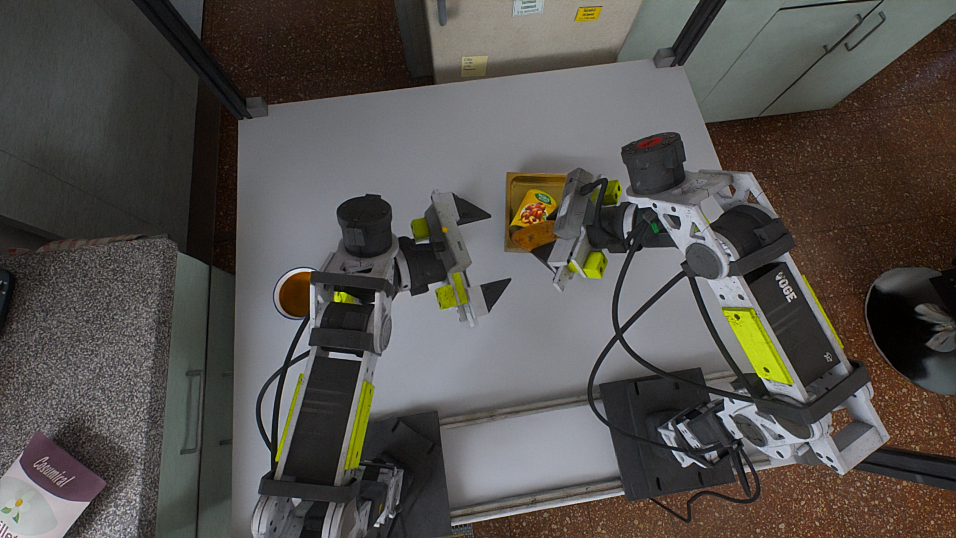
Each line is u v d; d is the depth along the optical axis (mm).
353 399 396
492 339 882
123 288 778
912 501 1487
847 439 387
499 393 849
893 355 1628
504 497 791
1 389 722
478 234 954
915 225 1814
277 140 1024
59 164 1090
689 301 911
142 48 1463
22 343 746
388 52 2072
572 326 892
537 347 878
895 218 1823
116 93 1319
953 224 1817
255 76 2020
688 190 432
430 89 1074
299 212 966
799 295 383
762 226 365
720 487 1495
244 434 821
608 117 1054
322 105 1056
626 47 1297
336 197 979
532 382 856
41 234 1045
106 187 1232
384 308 439
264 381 851
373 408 838
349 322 411
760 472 1511
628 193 462
